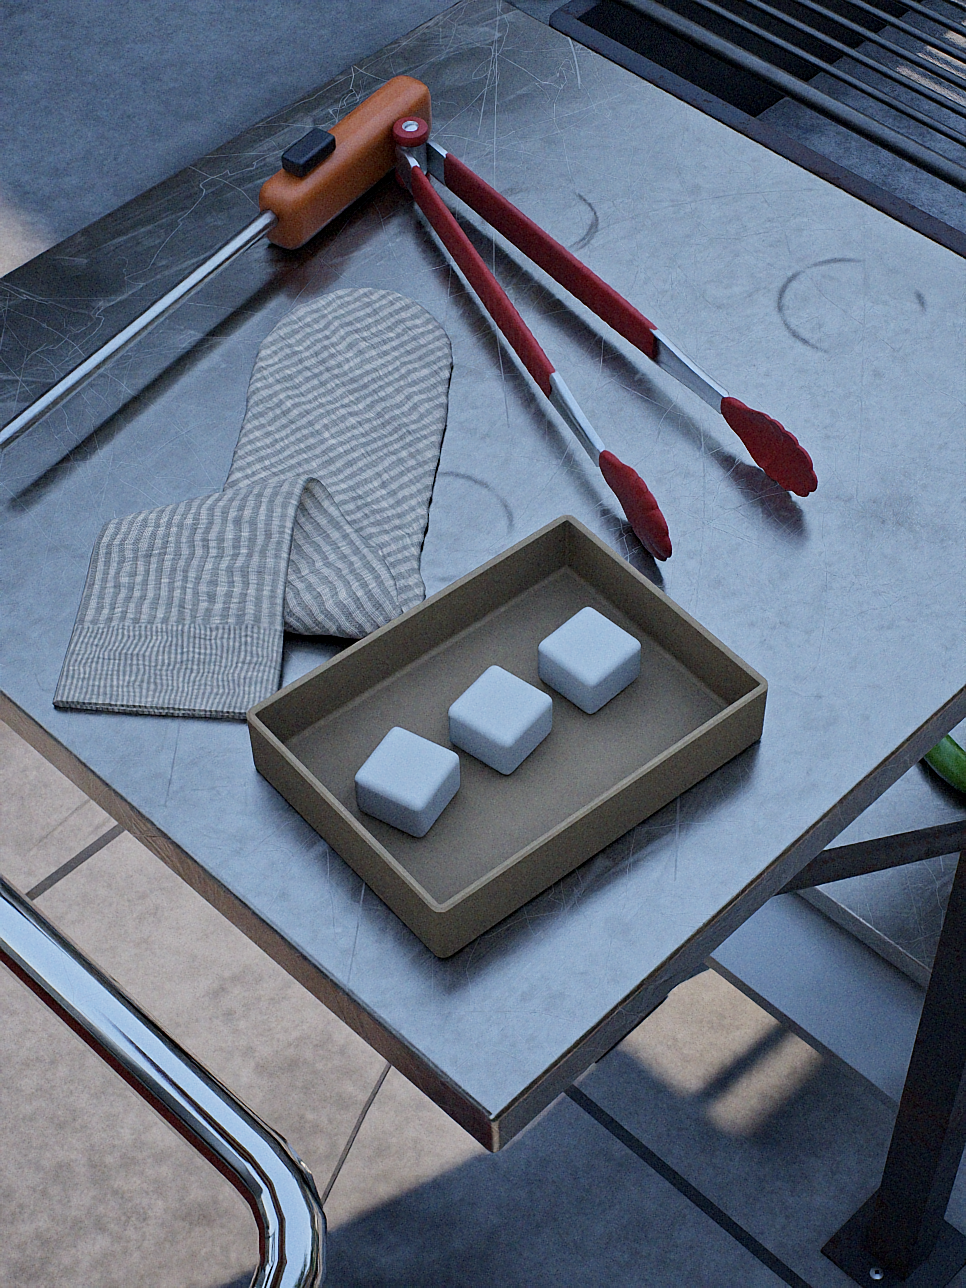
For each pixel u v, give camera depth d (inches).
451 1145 67.73
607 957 30.25
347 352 37.63
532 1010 29.75
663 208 40.14
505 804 31.74
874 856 42.99
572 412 35.75
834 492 35.64
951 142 49.84
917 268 38.99
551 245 38.13
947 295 38.54
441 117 41.91
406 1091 68.91
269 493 34.44
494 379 37.42
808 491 35.13
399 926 30.62
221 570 33.85
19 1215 66.55
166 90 101.05
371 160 39.92
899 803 64.88
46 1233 66.18
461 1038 29.50
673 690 33.00
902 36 52.34
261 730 31.32
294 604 33.55
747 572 34.60
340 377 37.26
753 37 48.86
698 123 41.66
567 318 38.34
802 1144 67.57
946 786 65.24
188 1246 65.83
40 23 104.41
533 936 30.48
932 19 43.06
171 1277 65.24
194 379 37.54
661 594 32.77
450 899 29.48
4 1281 65.26
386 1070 69.34
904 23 42.86
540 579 34.32
